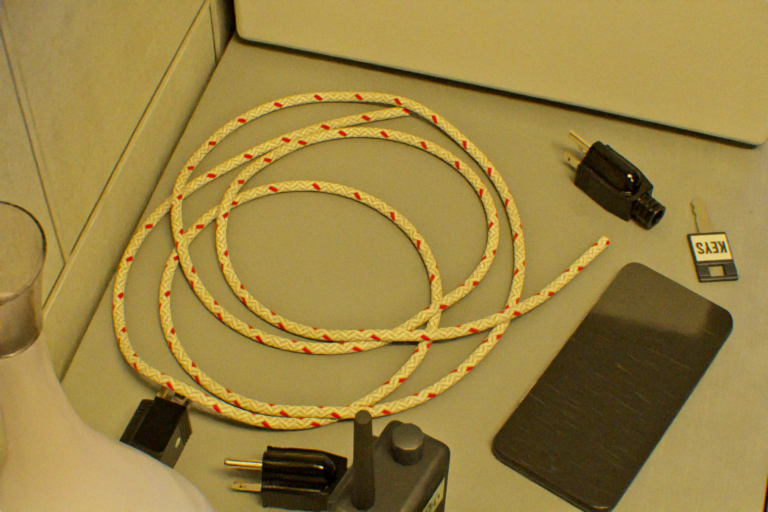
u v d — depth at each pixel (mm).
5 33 588
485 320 737
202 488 686
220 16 886
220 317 746
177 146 830
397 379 721
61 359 742
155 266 773
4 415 459
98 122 721
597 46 795
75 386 723
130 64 748
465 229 791
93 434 498
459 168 814
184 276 769
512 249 782
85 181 722
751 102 794
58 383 461
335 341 742
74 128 691
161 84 805
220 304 757
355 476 544
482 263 768
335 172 817
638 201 785
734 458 698
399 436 570
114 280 767
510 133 838
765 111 796
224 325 748
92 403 716
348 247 782
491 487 688
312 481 665
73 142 694
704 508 680
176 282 766
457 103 853
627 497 684
